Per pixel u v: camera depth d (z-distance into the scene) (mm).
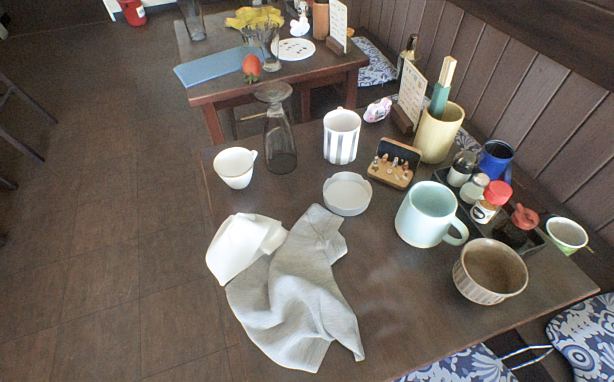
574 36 777
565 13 782
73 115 2077
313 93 1778
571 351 672
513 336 775
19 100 2221
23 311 1246
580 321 706
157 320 1199
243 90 959
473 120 1193
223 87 953
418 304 516
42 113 1943
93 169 1742
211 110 1001
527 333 723
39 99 2218
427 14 1264
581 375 644
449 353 468
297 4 1276
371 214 634
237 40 1148
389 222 620
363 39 1598
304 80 1006
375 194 666
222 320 1189
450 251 574
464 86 1188
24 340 1175
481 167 943
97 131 1956
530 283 529
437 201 589
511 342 788
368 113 786
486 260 524
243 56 1064
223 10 3081
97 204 1580
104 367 1103
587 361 654
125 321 1202
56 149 1865
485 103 1116
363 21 1756
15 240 1464
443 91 624
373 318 506
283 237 590
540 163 979
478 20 1046
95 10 3238
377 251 581
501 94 1043
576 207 911
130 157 1790
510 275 487
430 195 590
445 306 512
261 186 695
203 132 1899
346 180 688
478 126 1178
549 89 889
